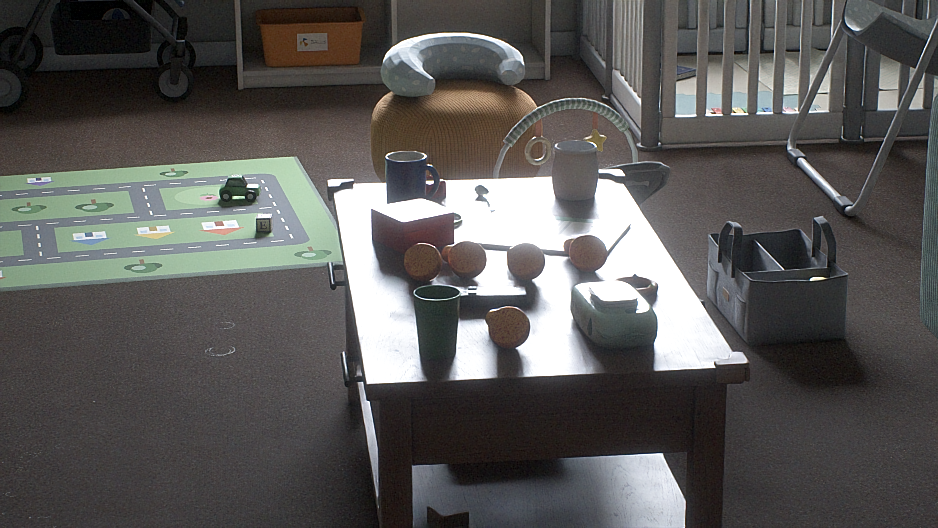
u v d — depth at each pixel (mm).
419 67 5537
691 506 3301
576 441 3251
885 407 4242
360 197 4100
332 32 6920
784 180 5837
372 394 3157
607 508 3512
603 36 6823
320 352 4564
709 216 5514
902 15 5855
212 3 7190
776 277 4667
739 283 4620
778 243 4900
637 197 4749
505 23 7270
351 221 3948
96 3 6975
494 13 7255
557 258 3727
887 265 5114
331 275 3911
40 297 4924
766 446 4056
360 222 3942
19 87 6605
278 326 4724
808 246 4834
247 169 5959
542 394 3220
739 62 7193
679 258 5176
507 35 7284
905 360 4495
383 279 3621
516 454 3247
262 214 5399
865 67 6159
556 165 4064
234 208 5591
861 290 4937
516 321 3276
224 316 4790
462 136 5455
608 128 6397
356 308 3478
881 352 4542
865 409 4233
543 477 3635
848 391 4327
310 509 3795
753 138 6178
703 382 3211
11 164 6047
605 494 3566
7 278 5042
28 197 5703
